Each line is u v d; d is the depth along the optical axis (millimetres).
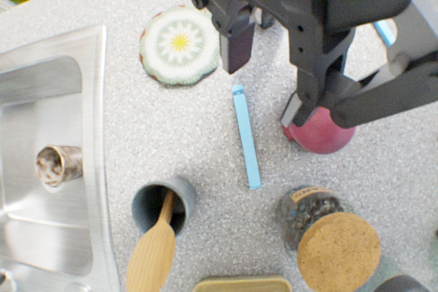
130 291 160
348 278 154
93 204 298
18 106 500
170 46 276
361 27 263
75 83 426
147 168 292
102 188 294
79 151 459
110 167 296
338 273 154
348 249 154
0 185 507
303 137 219
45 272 311
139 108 291
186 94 285
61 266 329
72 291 299
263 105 277
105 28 293
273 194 278
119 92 293
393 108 68
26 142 498
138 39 290
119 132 294
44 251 368
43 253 361
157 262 188
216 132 283
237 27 125
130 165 294
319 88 96
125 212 296
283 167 276
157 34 277
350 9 58
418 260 260
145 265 186
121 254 298
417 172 259
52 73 359
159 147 290
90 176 297
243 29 129
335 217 159
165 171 289
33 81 381
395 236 264
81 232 468
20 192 504
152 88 289
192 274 289
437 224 256
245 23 127
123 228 297
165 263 184
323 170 272
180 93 286
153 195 262
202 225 287
